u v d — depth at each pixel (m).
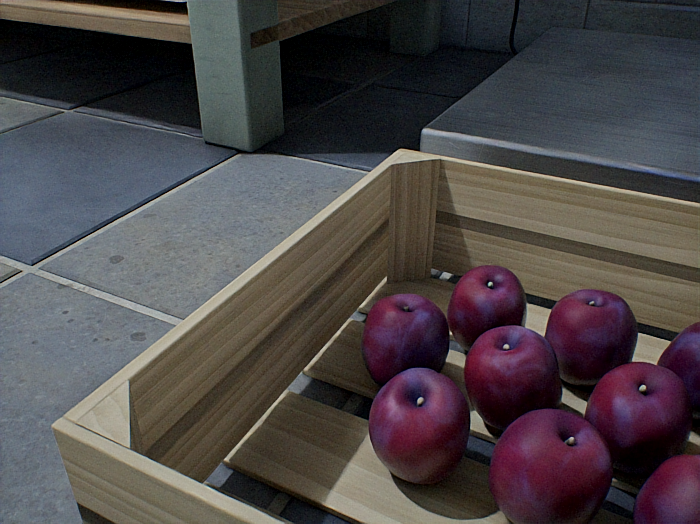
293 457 0.328
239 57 0.655
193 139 0.748
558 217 0.410
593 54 0.777
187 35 0.686
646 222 0.385
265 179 0.649
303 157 0.705
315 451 0.331
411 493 0.309
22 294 0.467
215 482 0.321
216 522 0.194
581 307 0.350
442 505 0.303
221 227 0.559
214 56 0.669
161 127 0.787
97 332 0.428
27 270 0.501
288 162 0.689
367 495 0.308
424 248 0.463
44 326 0.433
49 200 0.604
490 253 0.445
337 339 0.412
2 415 0.361
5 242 0.533
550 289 0.436
